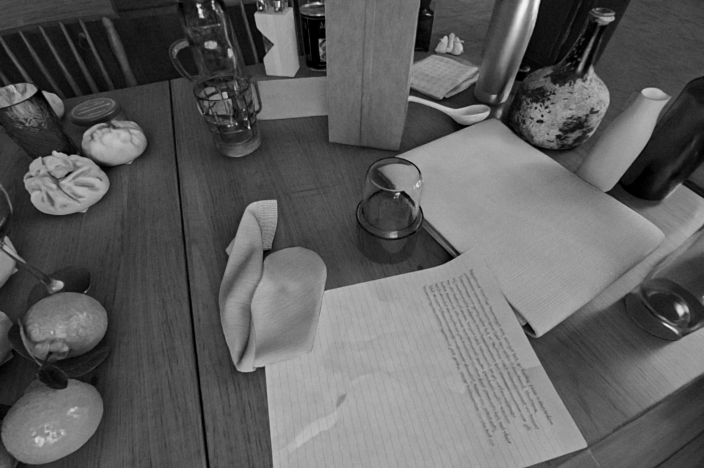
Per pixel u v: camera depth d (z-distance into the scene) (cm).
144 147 56.8
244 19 96.3
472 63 80.0
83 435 27.2
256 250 41.9
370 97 51.6
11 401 31.9
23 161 56.9
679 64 114.9
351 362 34.2
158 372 33.7
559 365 33.7
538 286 37.3
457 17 319.7
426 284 40.1
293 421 30.7
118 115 62.6
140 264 42.5
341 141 58.6
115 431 30.3
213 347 35.4
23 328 30.4
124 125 54.7
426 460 28.6
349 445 29.4
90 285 40.5
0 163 56.7
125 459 28.9
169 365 34.2
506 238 42.7
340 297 39.1
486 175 50.9
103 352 34.5
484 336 35.8
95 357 33.7
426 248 43.7
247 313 36.6
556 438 29.5
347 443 29.5
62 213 46.9
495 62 60.7
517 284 37.5
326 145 58.7
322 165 55.1
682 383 32.3
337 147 58.3
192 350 35.3
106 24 88.0
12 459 26.9
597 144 47.3
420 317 37.4
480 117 58.4
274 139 60.1
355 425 30.4
